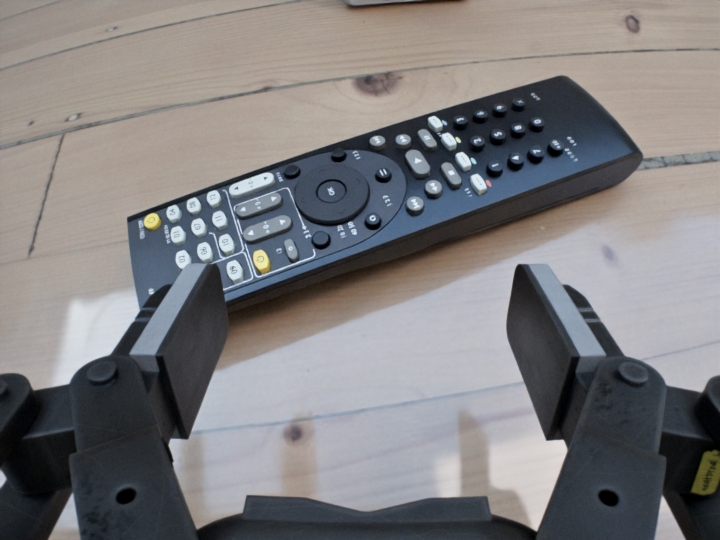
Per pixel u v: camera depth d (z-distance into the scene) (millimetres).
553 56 264
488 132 197
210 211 184
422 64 265
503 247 200
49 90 283
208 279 108
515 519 147
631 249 195
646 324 178
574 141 192
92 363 79
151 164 238
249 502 59
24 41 323
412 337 182
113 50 299
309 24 293
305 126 244
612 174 199
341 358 179
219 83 268
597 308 183
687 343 172
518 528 55
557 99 206
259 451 163
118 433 65
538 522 146
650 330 176
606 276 190
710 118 234
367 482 156
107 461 55
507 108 204
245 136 243
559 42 271
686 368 167
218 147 240
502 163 188
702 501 74
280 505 58
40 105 275
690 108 238
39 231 221
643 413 68
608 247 196
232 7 312
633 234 199
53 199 231
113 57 294
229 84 267
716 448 69
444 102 247
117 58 293
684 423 72
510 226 205
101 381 73
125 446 57
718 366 166
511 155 186
